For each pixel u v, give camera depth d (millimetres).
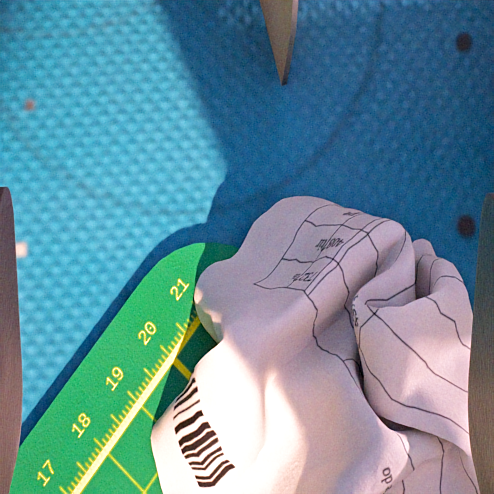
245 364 243
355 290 256
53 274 276
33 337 271
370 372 243
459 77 299
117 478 259
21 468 258
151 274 273
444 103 297
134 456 261
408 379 243
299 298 246
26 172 282
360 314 243
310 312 248
